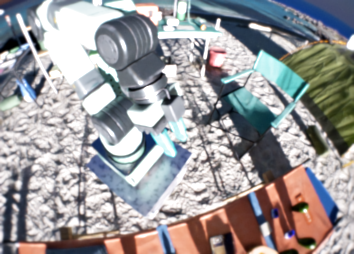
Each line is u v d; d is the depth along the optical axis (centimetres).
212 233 59.6
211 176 130.4
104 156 51.0
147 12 136.1
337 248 77.3
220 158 142.0
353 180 126.1
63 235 51.9
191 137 154.0
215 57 223.9
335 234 87.4
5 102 144.9
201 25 169.8
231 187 124.8
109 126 37.1
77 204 102.5
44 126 144.1
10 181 98.2
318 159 146.5
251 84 223.3
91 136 144.0
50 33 25.6
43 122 147.3
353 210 100.2
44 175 111.3
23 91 146.5
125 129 41.0
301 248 50.9
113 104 40.1
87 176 118.9
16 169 107.4
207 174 131.4
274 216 61.7
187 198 117.2
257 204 68.1
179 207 112.2
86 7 18.1
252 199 69.7
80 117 157.1
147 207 62.4
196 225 61.5
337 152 154.5
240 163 139.7
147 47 19.4
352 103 134.4
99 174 69.1
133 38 16.5
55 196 102.2
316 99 187.0
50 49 28.4
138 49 18.0
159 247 54.3
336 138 157.8
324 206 82.3
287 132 169.4
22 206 88.2
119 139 40.3
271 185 74.6
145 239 55.8
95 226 94.5
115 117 38.6
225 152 146.3
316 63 181.4
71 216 95.3
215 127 149.6
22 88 144.6
